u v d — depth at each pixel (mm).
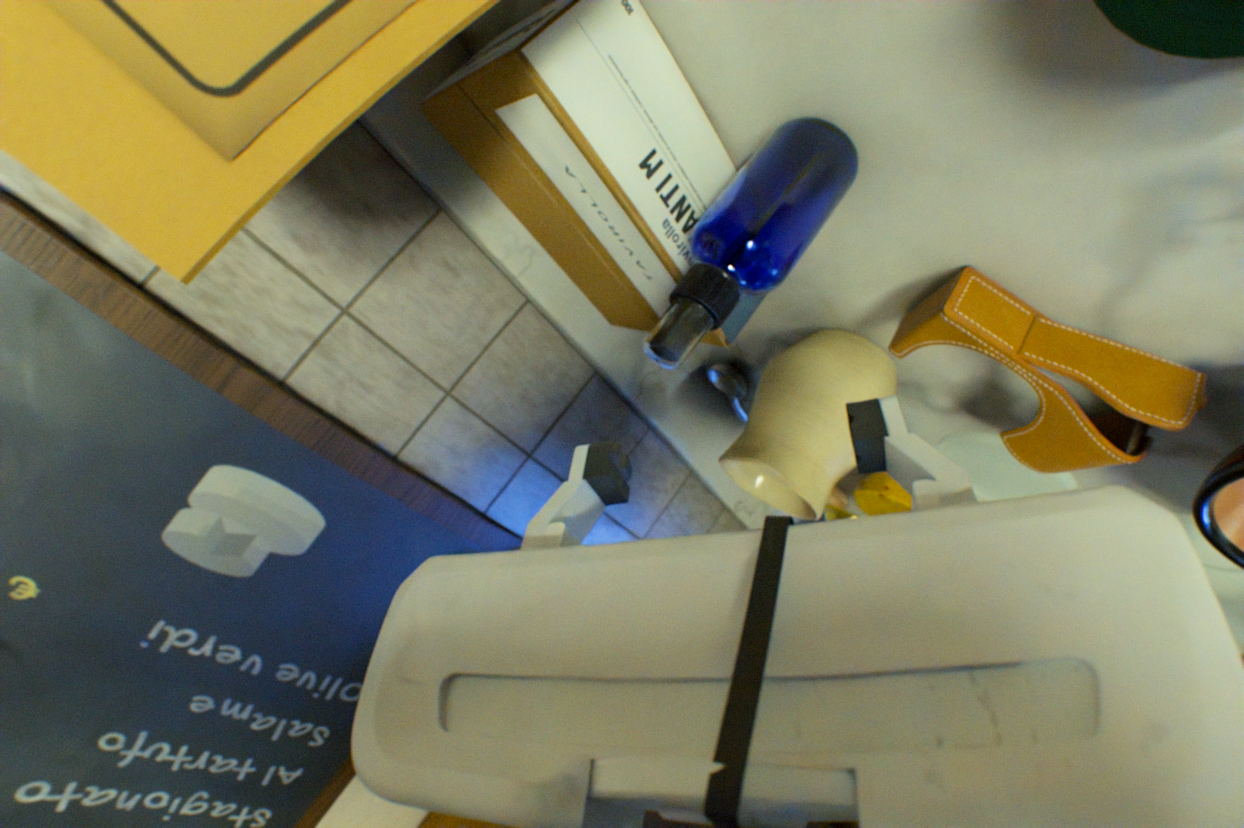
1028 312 259
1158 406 218
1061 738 85
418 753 122
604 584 141
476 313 427
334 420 381
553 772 109
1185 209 173
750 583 127
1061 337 249
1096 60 153
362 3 114
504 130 274
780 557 126
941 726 95
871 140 239
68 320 254
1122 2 125
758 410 382
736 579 129
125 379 281
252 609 364
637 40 247
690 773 92
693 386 591
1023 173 205
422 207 376
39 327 246
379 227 362
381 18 118
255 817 402
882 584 115
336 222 344
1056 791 78
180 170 104
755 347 490
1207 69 137
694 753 106
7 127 82
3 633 265
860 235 297
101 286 261
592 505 187
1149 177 173
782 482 415
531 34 218
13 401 246
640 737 115
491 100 256
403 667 144
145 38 90
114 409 281
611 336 501
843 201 283
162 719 338
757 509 750
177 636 333
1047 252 229
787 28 214
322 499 377
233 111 106
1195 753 74
